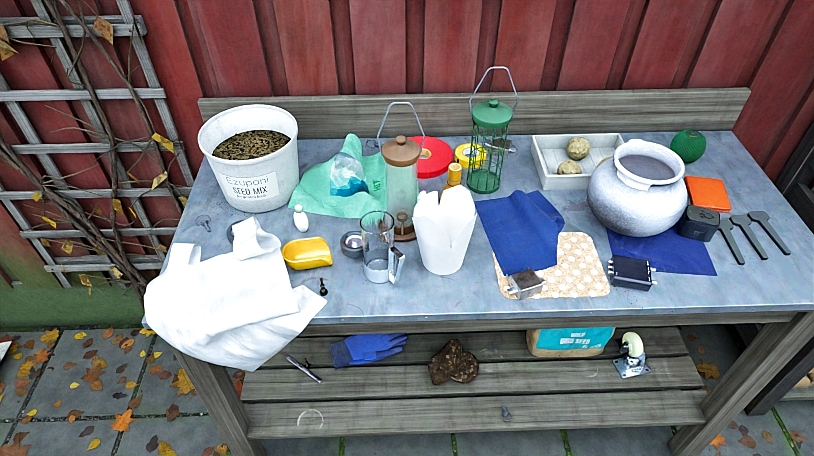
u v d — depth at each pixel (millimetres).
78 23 1188
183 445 1694
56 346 1949
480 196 1261
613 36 1272
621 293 1059
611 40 1279
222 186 1190
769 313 1128
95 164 1489
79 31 1182
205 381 1215
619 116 1401
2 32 1162
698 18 1266
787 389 1636
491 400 1521
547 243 1130
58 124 1393
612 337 1668
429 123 1397
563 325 1134
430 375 1577
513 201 1242
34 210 1601
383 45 1267
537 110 1379
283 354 1628
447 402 1517
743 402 1379
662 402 1516
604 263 1114
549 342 1560
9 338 1972
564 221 1200
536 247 1134
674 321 1137
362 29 1238
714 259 1121
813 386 1711
